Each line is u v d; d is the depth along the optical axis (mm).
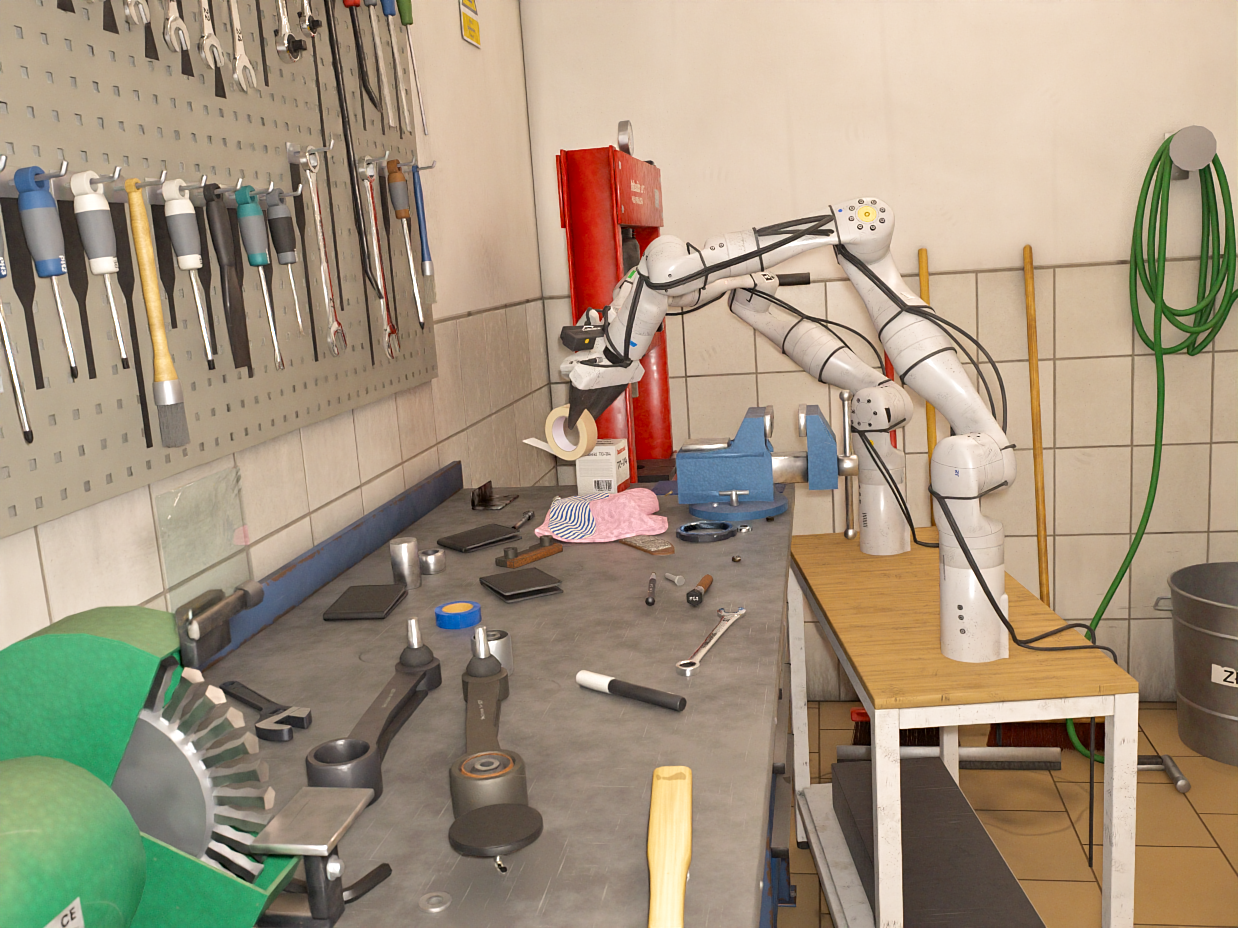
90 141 1195
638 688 1167
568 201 2351
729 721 1107
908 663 1648
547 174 3162
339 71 1741
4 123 1067
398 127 2094
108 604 1231
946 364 1656
